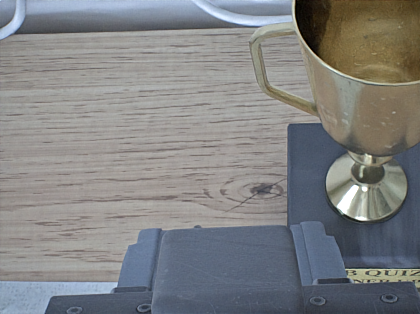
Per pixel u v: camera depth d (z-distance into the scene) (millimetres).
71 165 434
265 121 434
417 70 306
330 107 270
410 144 287
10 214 424
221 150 428
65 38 475
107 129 442
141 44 467
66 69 464
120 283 230
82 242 412
